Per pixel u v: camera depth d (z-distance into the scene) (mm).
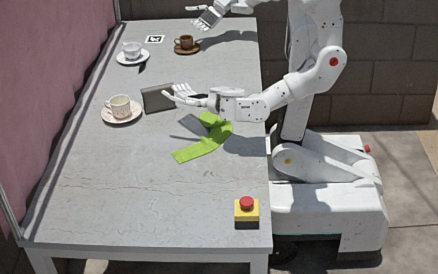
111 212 1422
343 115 2973
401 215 2382
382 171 2662
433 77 2793
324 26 1428
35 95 1544
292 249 2099
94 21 2183
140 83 2020
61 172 1576
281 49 2711
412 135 2918
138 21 2554
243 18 2529
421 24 2594
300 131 1951
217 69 2090
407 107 2928
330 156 2169
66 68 1813
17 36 1385
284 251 2115
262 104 1517
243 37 2340
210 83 1998
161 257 1355
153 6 2564
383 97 2889
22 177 1446
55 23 1692
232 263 2198
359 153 2172
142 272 2168
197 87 1976
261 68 2787
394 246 2222
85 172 1573
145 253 1347
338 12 1415
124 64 2164
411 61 2735
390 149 2816
